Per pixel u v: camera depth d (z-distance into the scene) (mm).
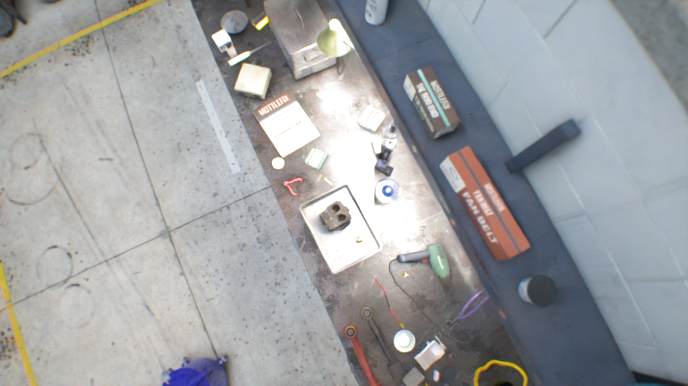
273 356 2509
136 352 2482
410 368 1683
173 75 2983
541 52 858
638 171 738
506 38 953
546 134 904
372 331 1691
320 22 1804
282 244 2689
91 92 2933
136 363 2464
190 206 2735
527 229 1098
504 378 1680
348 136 1939
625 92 690
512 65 980
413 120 1170
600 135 799
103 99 2920
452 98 1192
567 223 1048
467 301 1760
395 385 1664
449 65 1220
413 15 1262
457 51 1205
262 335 2539
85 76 2967
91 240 2653
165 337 2514
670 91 599
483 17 1001
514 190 1125
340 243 1805
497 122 1170
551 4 763
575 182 944
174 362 2477
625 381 998
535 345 1020
